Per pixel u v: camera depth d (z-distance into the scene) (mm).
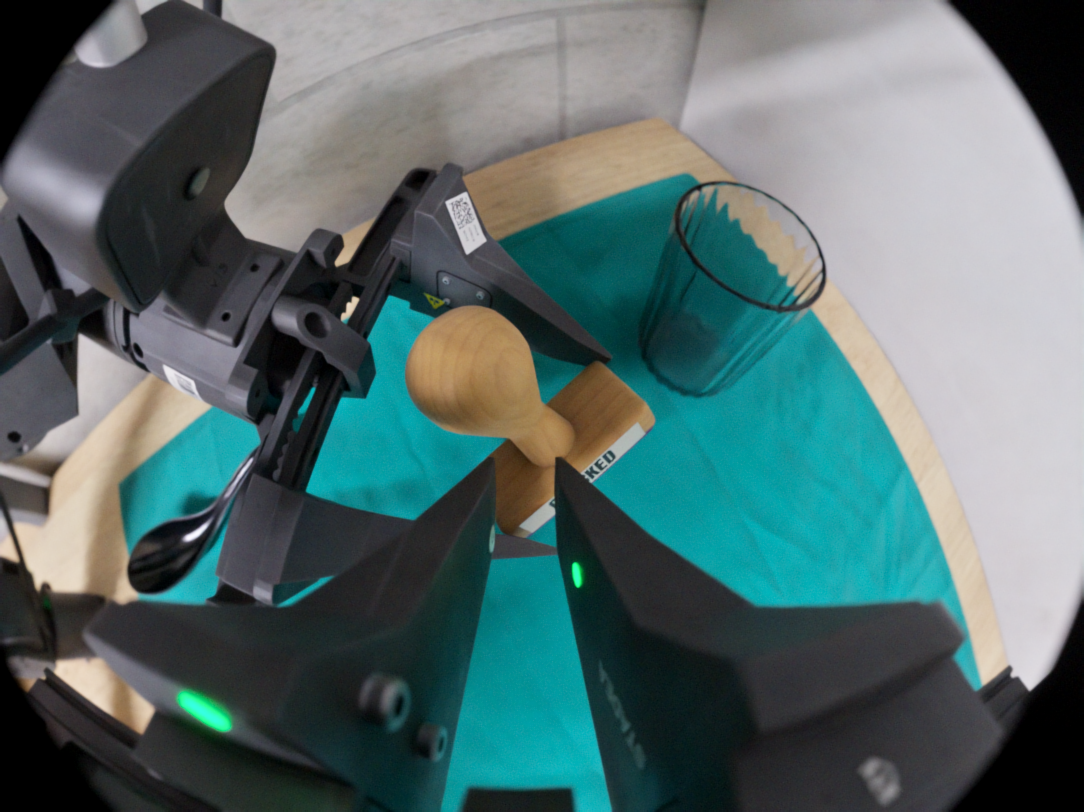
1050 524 118
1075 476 96
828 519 189
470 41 194
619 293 241
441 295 146
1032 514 135
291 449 106
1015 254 110
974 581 158
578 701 170
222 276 84
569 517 75
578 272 247
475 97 240
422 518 68
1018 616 144
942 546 172
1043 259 91
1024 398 133
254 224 234
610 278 245
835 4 120
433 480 211
